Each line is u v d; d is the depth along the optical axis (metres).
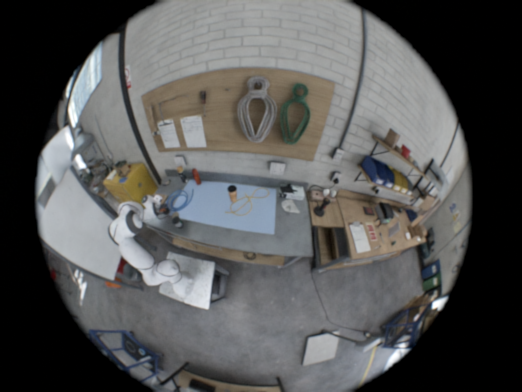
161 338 0.584
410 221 0.930
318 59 0.378
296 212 1.079
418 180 0.683
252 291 1.314
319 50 0.320
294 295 1.263
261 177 1.221
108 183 0.977
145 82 0.482
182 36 0.241
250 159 1.086
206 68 0.505
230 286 1.344
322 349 0.571
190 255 1.575
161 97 0.626
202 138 0.944
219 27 0.239
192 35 0.257
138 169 1.160
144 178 1.298
